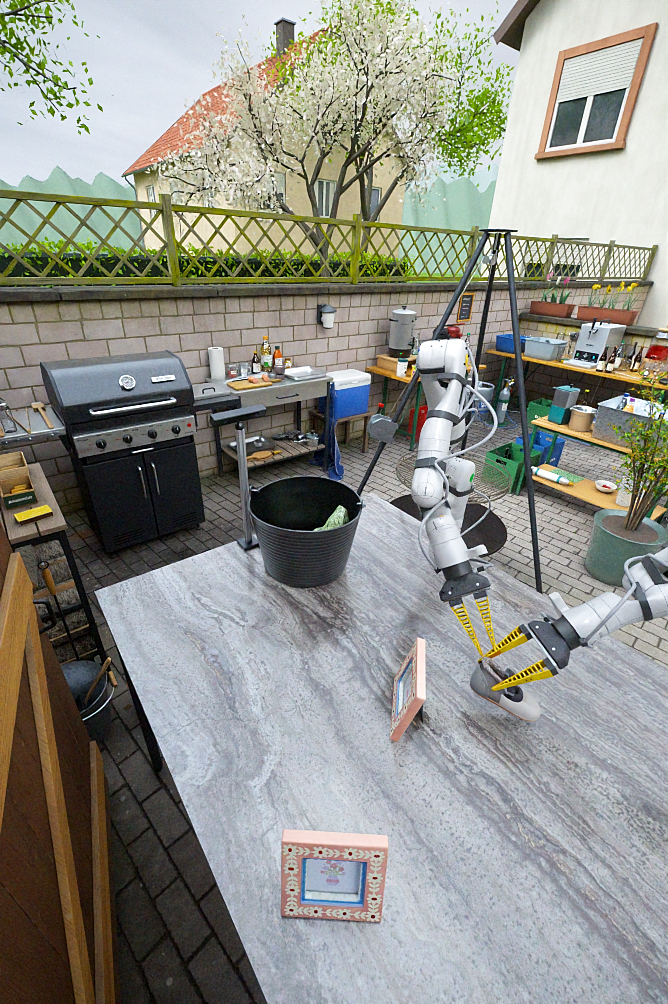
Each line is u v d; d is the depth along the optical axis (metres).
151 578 1.302
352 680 1.013
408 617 1.196
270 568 1.289
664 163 7.124
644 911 0.669
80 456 2.371
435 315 4.750
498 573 1.376
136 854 1.444
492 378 5.913
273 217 3.369
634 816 0.783
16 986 0.638
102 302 2.832
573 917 0.660
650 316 7.842
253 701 0.958
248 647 1.088
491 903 0.671
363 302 4.092
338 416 4.002
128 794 1.601
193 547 2.934
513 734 0.911
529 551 3.021
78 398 2.274
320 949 0.621
